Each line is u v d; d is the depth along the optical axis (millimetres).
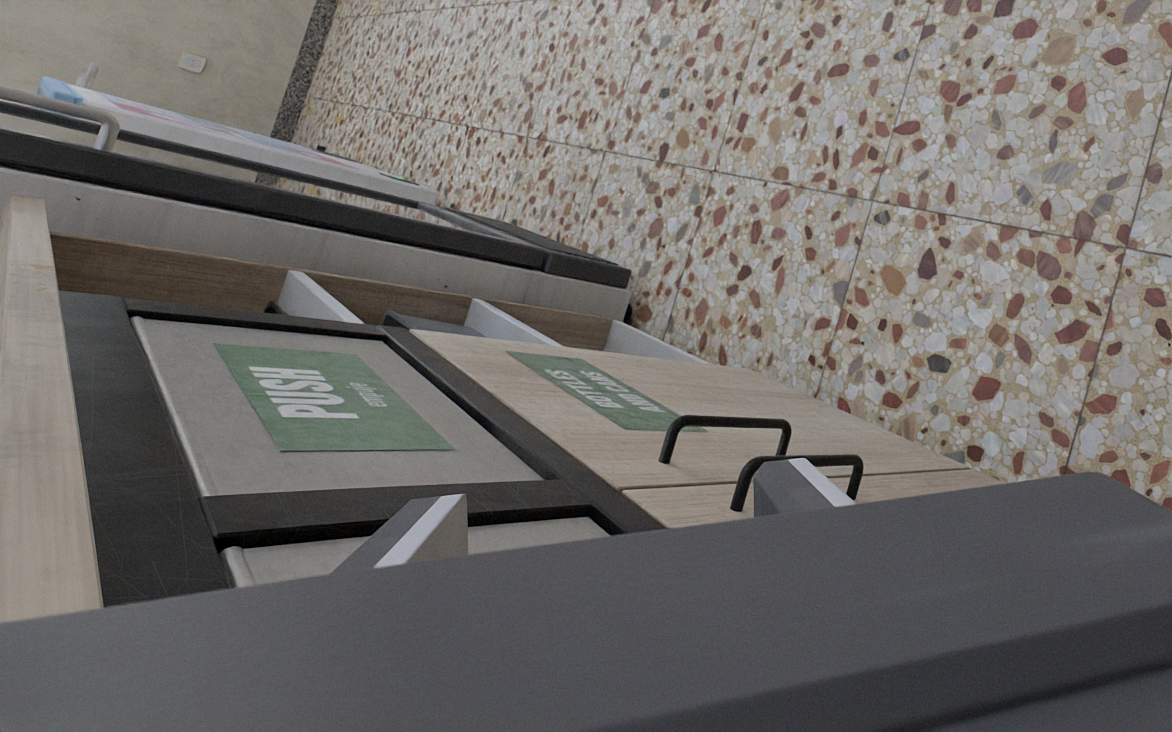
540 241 1532
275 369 552
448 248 1249
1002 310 1045
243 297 981
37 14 3072
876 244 1214
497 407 598
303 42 3740
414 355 682
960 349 1073
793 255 1327
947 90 1194
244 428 437
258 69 3626
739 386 1006
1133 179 968
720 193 1495
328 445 445
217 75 3517
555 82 2066
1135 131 981
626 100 1804
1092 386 941
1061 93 1063
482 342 816
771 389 1055
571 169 1897
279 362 570
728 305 1405
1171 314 900
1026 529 56
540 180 1990
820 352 1236
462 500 104
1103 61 1033
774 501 103
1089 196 1002
